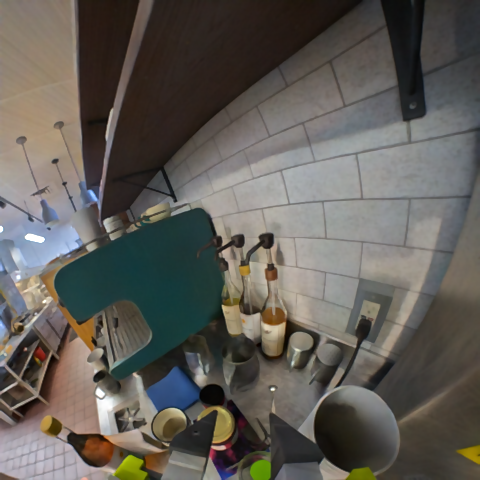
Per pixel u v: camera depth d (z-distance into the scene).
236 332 0.554
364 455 0.050
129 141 0.289
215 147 0.325
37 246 4.337
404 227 0.086
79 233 0.460
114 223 0.759
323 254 0.250
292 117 0.141
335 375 0.272
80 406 1.503
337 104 0.073
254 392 0.364
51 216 1.202
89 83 0.206
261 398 0.340
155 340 0.520
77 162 1.870
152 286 0.470
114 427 0.402
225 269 0.471
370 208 0.125
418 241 0.072
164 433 0.303
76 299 0.385
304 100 0.104
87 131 0.428
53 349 2.569
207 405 0.322
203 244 0.508
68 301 0.377
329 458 0.094
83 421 1.303
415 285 0.091
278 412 0.286
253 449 0.238
